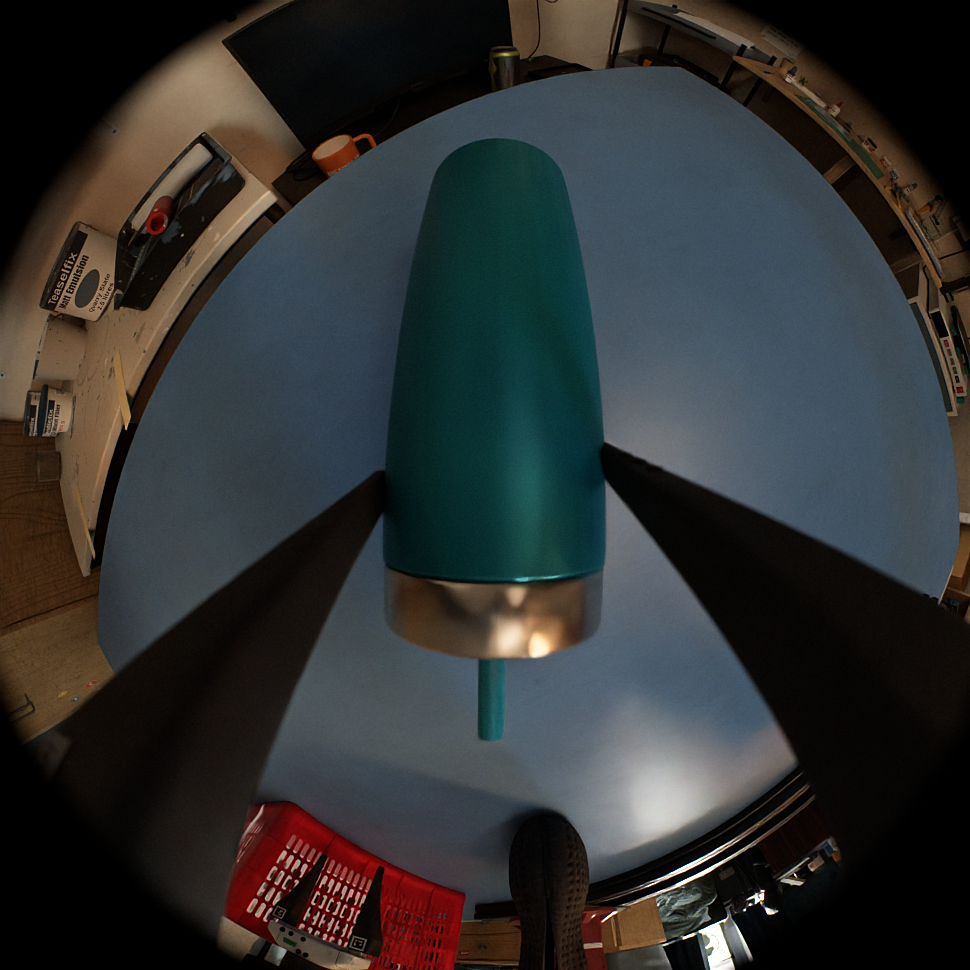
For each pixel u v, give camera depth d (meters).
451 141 0.181
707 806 0.208
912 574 0.170
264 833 0.171
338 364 0.200
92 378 0.233
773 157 0.149
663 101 0.156
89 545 0.266
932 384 0.145
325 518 0.064
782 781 0.197
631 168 0.174
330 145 0.319
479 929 0.406
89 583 0.285
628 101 0.161
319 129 0.282
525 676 0.206
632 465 0.073
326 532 0.060
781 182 0.154
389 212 0.190
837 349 0.170
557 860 0.147
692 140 0.162
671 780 0.207
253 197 0.198
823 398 0.176
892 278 0.140
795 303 0.172
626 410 0.191
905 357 0.153
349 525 0.070
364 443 0.202
